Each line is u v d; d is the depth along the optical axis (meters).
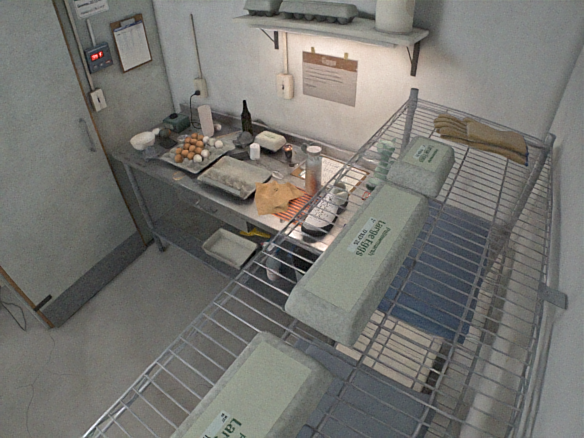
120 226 2.246
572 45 0.855
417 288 0.824
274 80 1.692
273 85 1.716
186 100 2.187
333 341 1.807
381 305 0.853
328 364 0.757
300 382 0.343
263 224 1.420
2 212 1.481
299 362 0.360
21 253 1.655
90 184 1.920
